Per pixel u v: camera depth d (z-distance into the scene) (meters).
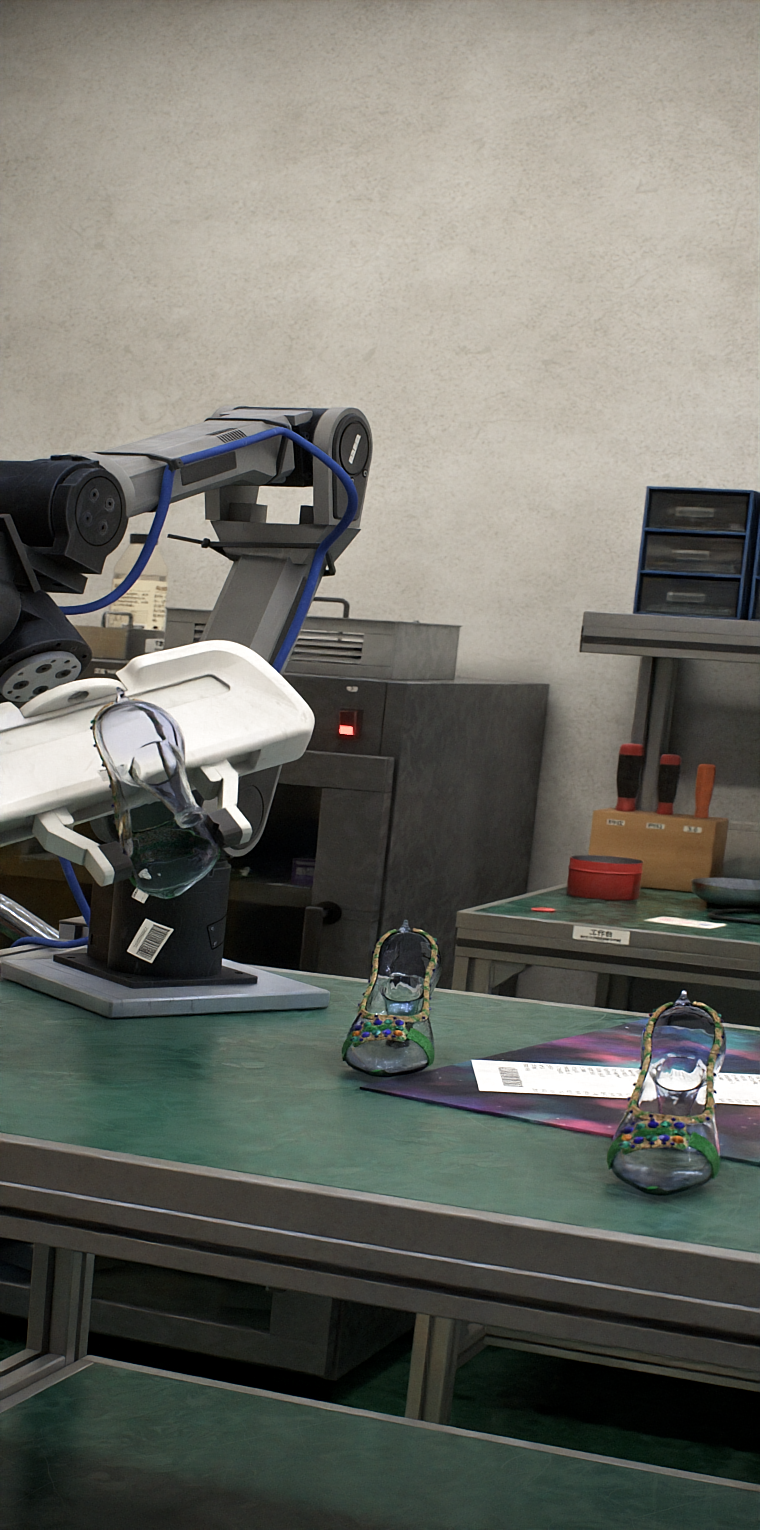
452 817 2.724
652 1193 0.865
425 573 3.065
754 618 2.651
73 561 1.074
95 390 3.236
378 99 3.047
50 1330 1.462
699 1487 1.300
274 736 1.055
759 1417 2.693
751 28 2.850
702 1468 2.509
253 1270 0.864
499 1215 0.834
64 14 3.219
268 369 3.133
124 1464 1.282
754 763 2.913
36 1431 1.326
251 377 3.143
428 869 2.673
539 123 2.964
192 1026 1.185
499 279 2.999
